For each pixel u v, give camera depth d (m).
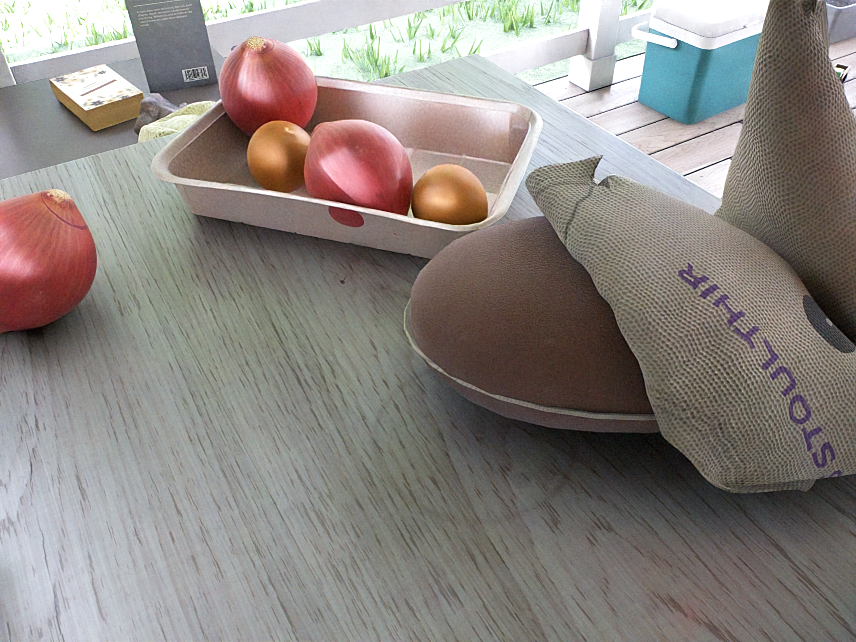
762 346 0.305
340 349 0.418
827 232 0.329
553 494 0.344
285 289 0.457
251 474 0.355
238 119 0.531
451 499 0.343
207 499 0.344
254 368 0.407
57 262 0.397
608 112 2.475
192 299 0.451
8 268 0.385
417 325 0.358
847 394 0.313
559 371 0.319
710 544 0.324
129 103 1.340
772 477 0.314
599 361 0.315
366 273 0.468
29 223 0.391
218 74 1.498
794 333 0.313
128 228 0.508
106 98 1.329
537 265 0.339
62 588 0.312
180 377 0.403
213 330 0.430
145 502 0.343
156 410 0.385
